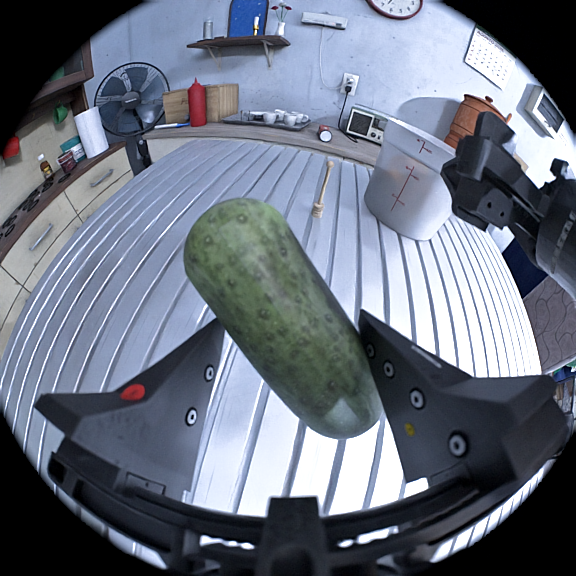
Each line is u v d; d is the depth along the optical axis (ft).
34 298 0.549
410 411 0.168
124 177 2.301
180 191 1.182
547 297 1.454
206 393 0.235
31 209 0.940
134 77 1.416
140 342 0.620
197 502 0.342
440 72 1.420
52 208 1.201
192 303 0.752
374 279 0.951
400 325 0.821
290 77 2.210
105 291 0.700
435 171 0.778
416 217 1.053
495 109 1.077
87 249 0.810
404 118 2.346
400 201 1.045
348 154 2.032
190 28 1.291
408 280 0.997
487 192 0.173
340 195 1.364
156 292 0.750
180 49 1.641
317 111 2.669
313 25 1.349
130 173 2.394
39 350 0.432
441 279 1.065
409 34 1.082
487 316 0.931
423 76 1.609
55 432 0.279
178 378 0.182
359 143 2.362
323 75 2.097
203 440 0.508
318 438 0.537
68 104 1.018
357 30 1.294
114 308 0.685
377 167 1.112
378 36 1.292
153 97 1.977
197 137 2.128
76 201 1.560
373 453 0.510
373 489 0.426
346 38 1.459
